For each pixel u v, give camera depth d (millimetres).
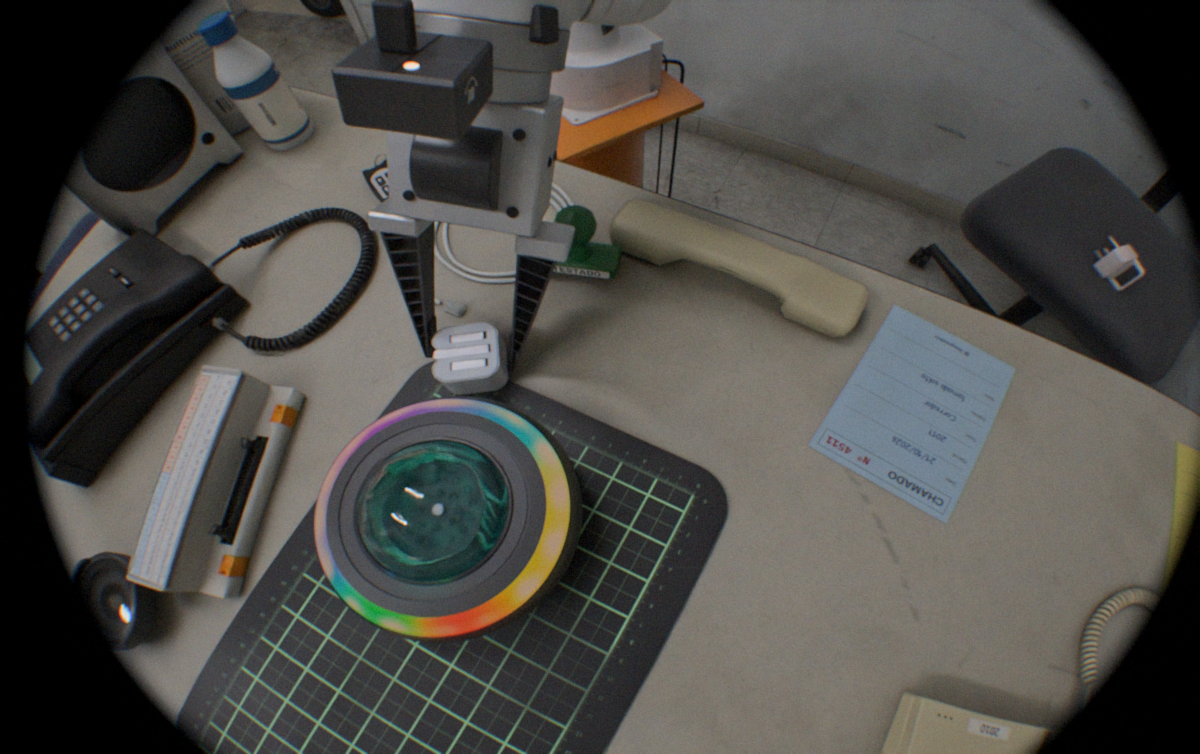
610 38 562
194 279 351
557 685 278
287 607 295
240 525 306
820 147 1338
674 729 270
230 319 383
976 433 339
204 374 318
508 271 401
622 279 396
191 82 413
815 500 324
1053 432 339
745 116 1356
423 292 310
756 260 355
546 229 290
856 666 282
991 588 297
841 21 1006
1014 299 1233
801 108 1255
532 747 264
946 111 1079
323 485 266
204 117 411
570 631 291
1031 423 342
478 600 236
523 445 268
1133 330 684
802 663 284
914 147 1203
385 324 383
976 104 1027
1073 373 357
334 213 418
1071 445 334
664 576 303
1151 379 665
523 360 368
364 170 440
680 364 365
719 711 274
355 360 370
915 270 1270
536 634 290
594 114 629
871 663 282
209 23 339
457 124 161
